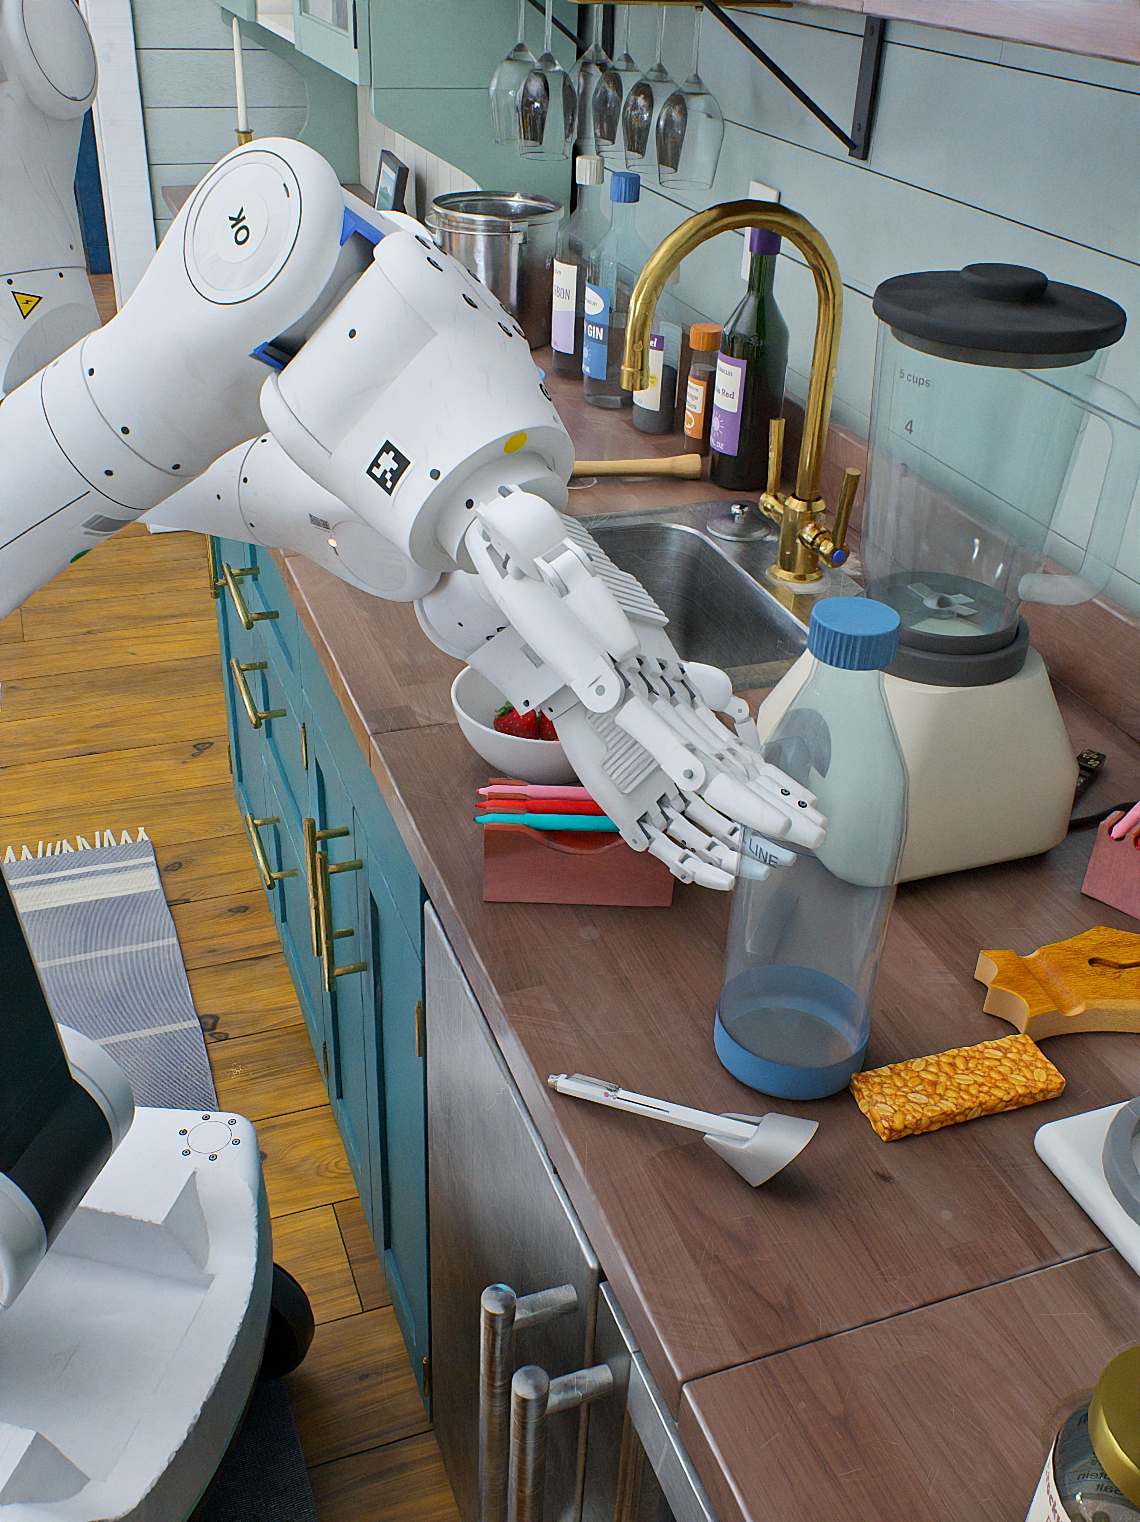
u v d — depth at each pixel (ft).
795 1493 2.034
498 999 2.901
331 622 4.305
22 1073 3.751
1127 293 3.866
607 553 5.039
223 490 3.037
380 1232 5.426
